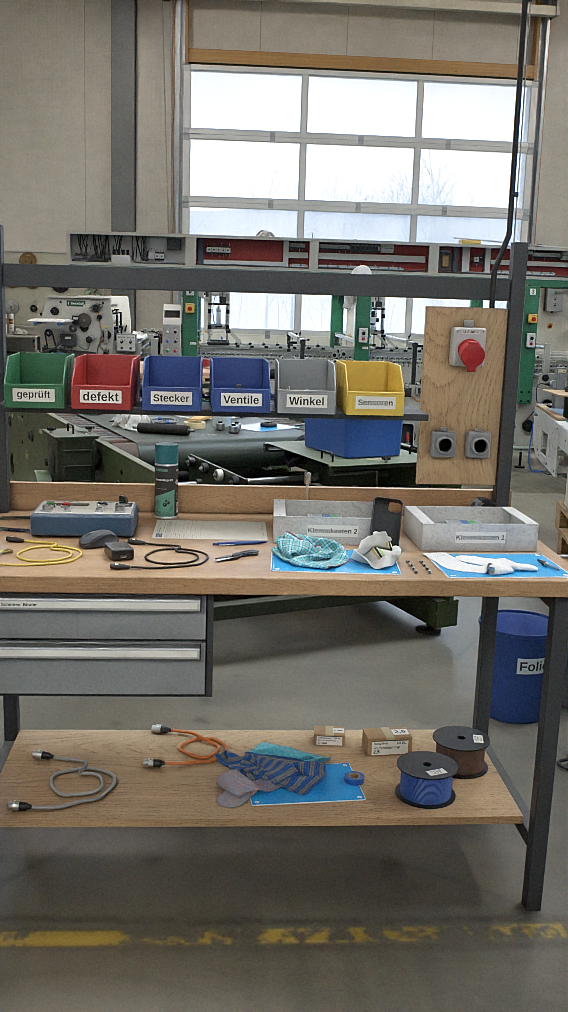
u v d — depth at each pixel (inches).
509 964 90.24
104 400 99.95
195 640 89.72
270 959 90.07
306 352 381.37
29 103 445.65
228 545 98.16
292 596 164.18
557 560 96.41
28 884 100.27
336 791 103.19
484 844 110.36
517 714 141.73
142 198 457.68
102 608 86.66
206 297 404.61
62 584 86.37
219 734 115.97
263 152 450.14
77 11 438.80
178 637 88.92
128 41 431.98
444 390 110.25
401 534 105.09
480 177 458.79
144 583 86.84
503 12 436.76
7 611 87.37
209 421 213.43
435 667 163.30
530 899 97.97
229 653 166.86
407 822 98.74
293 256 380.54
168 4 440.69
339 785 104.49
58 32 440.12
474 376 110.14
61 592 86.54
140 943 91.72
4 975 86.70
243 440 189.83
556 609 91.60
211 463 169.53
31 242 458.53
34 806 97.60
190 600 87.08
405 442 339.50
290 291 106.66
